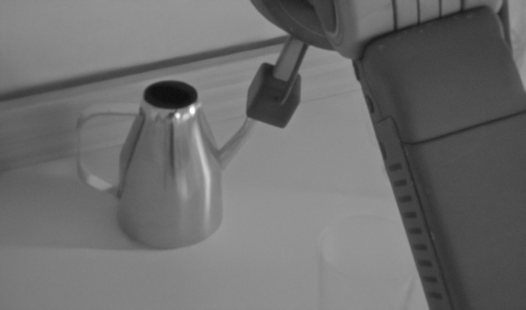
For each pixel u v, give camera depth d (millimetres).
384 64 482
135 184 918
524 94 479
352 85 1144
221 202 960
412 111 474
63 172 1021
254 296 902
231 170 1035
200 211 932
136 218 934
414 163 476
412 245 516
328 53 1109
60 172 1021
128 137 926
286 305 896
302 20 593
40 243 942
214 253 942
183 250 943
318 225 977
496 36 486
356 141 1080
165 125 897
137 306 887
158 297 897
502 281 472
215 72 1061
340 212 992
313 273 927
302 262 937
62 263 924
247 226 972
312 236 965
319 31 596
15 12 986
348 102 1133
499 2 497
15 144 1007
